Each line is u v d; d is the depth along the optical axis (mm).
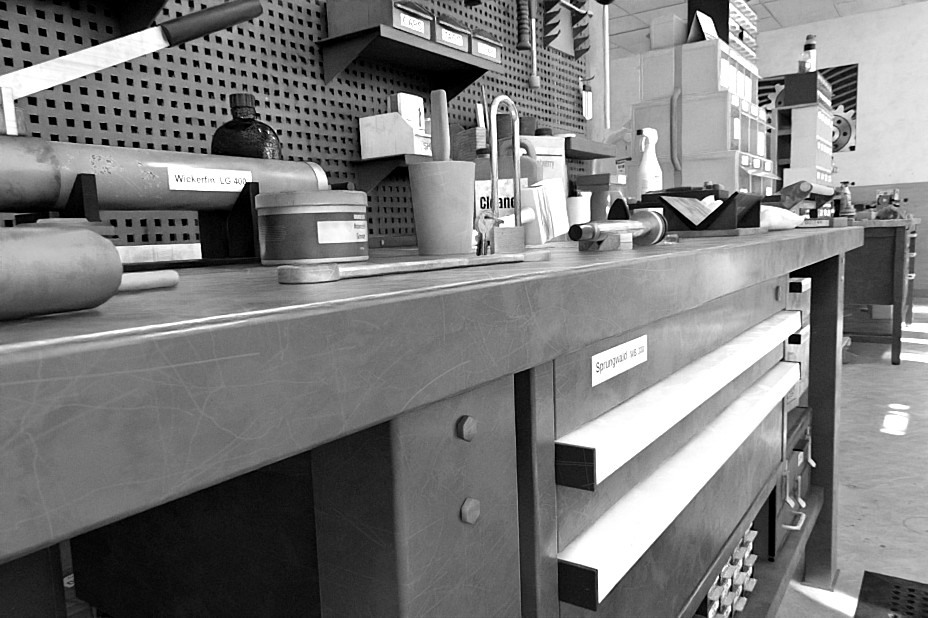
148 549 708
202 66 996
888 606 1626
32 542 162
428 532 339
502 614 401
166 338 188
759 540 1343
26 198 529
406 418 321
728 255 675
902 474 2477
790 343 1954
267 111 1094
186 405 193
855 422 3126
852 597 1687
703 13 2569
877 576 1772
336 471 340
